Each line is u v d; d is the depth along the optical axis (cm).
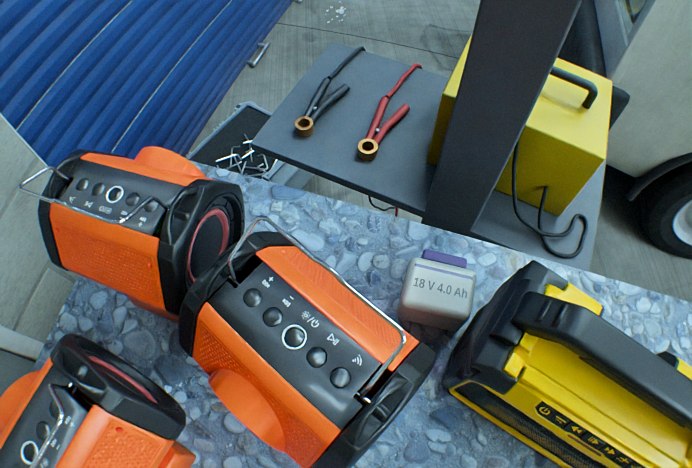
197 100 166.3
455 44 203.5
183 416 31.7
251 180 54.2
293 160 68.0
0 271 79.9
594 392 28.0
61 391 25.2
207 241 37.4
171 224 31.0
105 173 34.2
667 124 100.4
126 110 126.9
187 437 39.2
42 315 96.5
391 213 155.4
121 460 26.0
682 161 105.3
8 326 84.7
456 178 53.2
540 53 32.9
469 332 40.5
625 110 104.8
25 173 81.9
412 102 74.2
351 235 50.6
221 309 28.6
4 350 84.9
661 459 25.1
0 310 81.5
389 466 38.4
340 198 158.3
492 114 41.5
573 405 27.6
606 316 45.6
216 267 30.0
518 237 61.5
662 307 46.0
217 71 174.4
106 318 45.0
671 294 139.7
